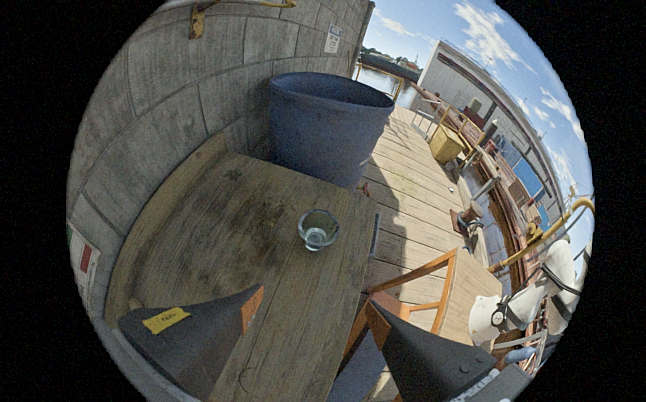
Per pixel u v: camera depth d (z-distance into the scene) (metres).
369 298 1.007
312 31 0.621
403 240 1.502
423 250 1.480
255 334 0.252
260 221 0.404
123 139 0.124
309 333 0.279
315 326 0.291
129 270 0.172
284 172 0.517
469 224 1.668
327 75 0.743
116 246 0.149
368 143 0.621
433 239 1.589
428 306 0.807
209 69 0.284
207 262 0.310
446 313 0.317
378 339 0.064
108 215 0.120
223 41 0.244
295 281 0.340
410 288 1.229
